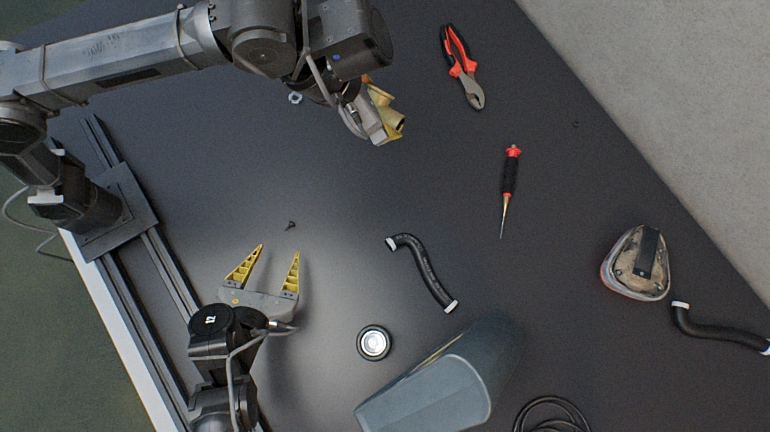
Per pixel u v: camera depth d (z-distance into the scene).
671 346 0.832
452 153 0.918
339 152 0.916
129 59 0.420
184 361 0.817
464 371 0.531
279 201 0.890
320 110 0.938
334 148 0.918
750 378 0.820
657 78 0.870
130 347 0.825
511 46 0.978
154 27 0.421
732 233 0.912
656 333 0.837
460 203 0.893
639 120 0.965
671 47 0.810
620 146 0.925
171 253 0.851
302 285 0.851
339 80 0.482
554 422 0.792
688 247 0.876
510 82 0.958
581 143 0.926
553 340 0.832
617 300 0.851
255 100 0.942
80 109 0.933
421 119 0.935
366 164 0.910
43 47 0.439
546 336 0.834
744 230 0.883
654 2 0.793
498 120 0.936
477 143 0.924
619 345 0.831
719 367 0.824
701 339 0.835
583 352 0.828
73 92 0.447
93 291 0.848
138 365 0.817
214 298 0.844
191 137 0.921
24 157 0.554
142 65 0.422
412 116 0.937
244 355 0.642
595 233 0.881
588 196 0.899
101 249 0.827
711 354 0.829
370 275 0.857
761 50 0.685
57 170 0.654
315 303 0.844
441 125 0.933
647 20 0.823
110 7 0.991
